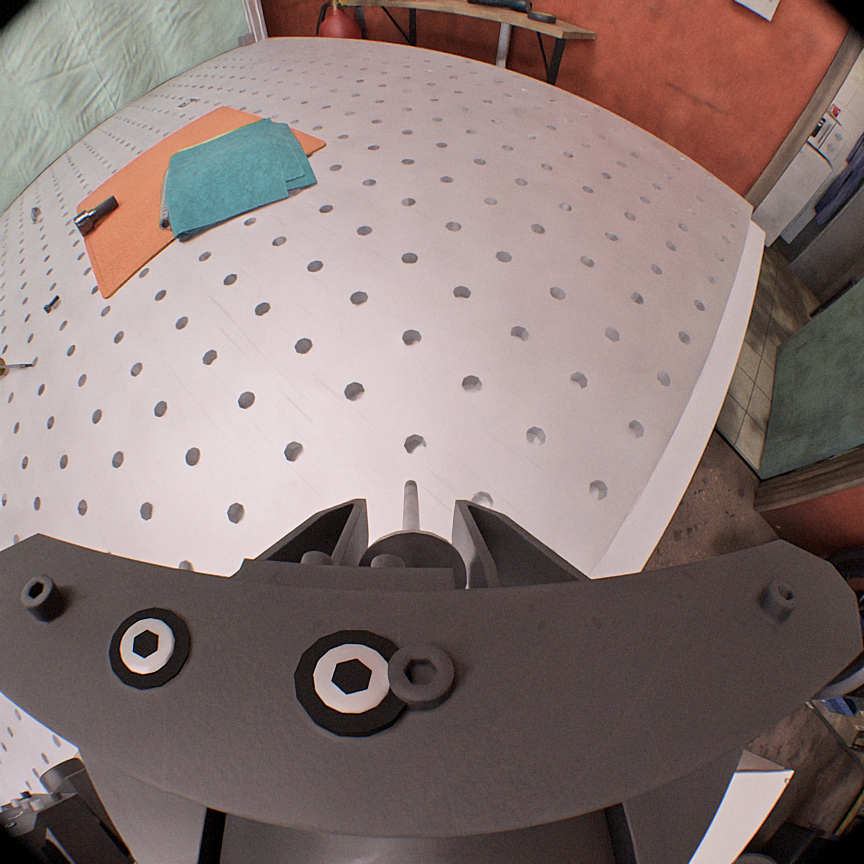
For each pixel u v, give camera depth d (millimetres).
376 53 449
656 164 334
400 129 326
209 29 463
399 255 256
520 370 227
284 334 232
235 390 219
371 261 254
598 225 278
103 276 255
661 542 1045
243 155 260
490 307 242
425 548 72
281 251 258
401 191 283
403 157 304
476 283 249
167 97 446
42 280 265
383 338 232
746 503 1085
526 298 246
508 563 87
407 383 222
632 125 374
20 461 195
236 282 248
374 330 234
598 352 233
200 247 263
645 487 207
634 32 361
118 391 217
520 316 240
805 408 953
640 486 204
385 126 329
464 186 288
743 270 283
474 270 253
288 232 266
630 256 267
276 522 193
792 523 935
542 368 228
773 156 364
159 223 262
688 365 234
